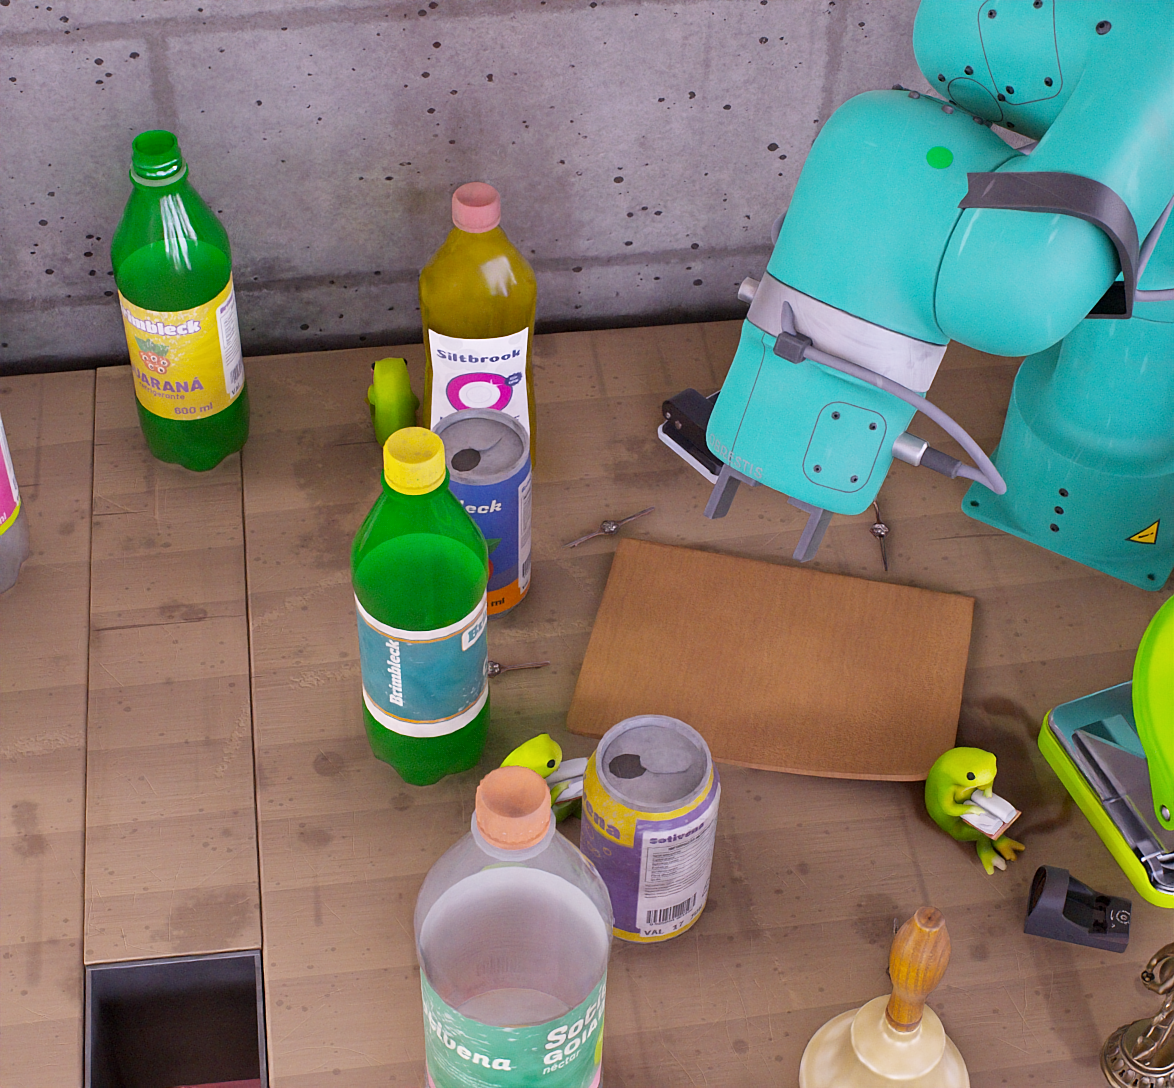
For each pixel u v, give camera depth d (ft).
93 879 3.634
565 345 4.562
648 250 4.543
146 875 3.641
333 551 4.153
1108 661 3.991
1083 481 4.016
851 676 3.942
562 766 3.675
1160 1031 3.331
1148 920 3.605
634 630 4.010
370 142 4.242
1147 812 3.596
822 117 4.337
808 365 2.713
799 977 3.525
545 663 3.956
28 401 4.426
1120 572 4.120
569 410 4.427
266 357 4.524
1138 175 2.572
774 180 4.444
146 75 4.056
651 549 4.149
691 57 4.188
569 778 3.675
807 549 2.798
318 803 3.749
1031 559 4.164
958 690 3.915
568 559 4.147
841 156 2.649
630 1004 3.487
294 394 4.449
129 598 4.064
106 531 4.180
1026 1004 3.493
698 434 4.260
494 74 4.160
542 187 4.382
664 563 4.125
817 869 3.670
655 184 4.413
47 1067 3.389
